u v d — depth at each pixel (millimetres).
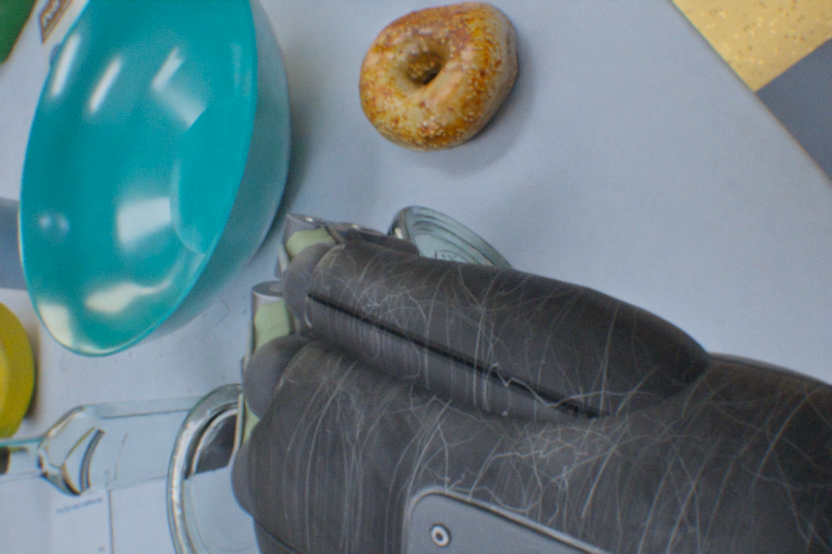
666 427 64
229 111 420
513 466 71
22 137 663
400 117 289
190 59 426
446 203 305
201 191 427
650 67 252
